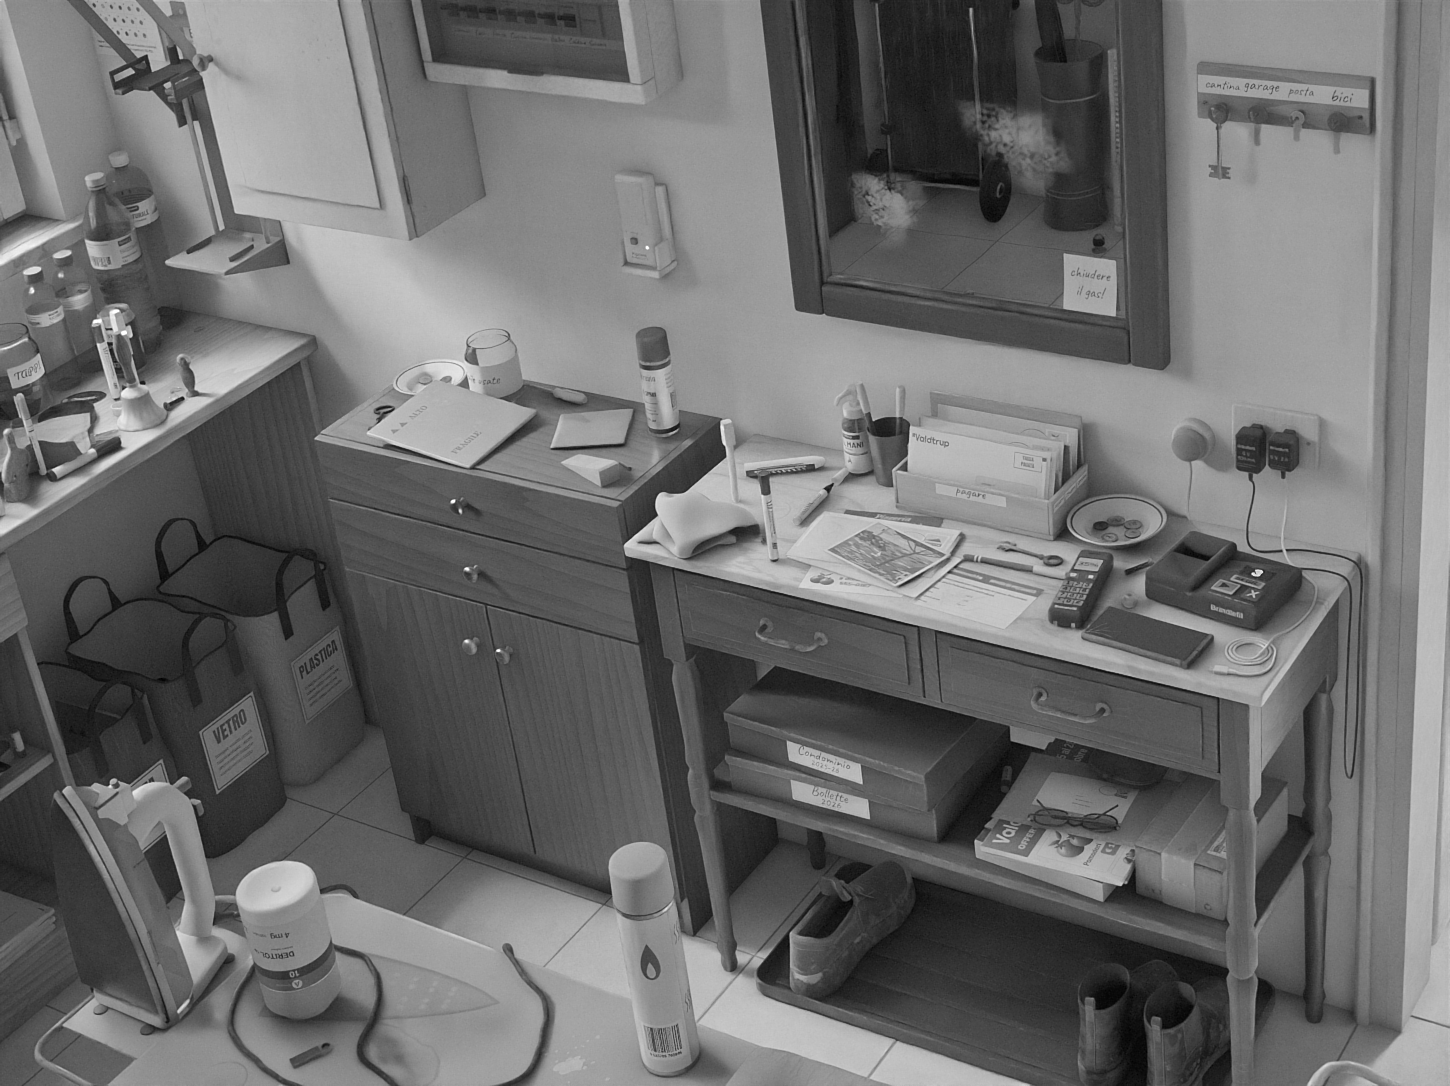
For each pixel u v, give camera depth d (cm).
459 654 368.6
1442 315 283.4
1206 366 301.0
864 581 308.9
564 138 343.3
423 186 344.9
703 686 361.5
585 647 350.6
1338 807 324.3
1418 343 281.3
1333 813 325.3
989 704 304.3
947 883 376.2
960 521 320.2
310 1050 226.2
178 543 430.6
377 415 366.4
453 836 402.4
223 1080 224.7
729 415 352.2
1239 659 282.9
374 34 329.8
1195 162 287.4
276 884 226.7
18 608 351.9
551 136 344.5
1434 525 298.8
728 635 325.6
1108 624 291.3
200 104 383.5
